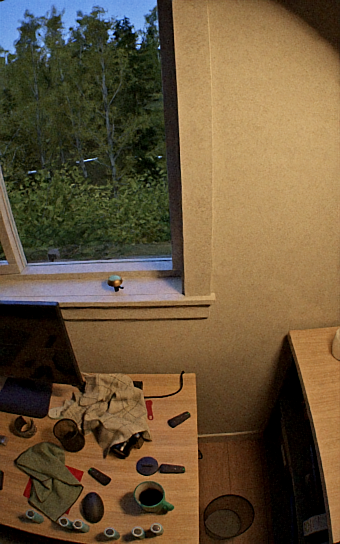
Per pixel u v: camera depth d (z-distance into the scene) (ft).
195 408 3.488
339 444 2.403
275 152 2.488
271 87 2.156
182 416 3.376
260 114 2.303
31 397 3.598
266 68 2.062
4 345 3.059
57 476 2.732
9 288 3.622
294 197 2.722
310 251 3.050
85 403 3.452
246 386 4.395
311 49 1.905
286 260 3.124
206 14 1.783
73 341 3.905
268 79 2.117
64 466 2.870
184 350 3.932
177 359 4.038
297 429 3.891
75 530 2.332
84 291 3.510
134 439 2.992
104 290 3.506
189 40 1.926
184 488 2.726
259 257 3.115
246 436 5.319
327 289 3.330
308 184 2.637
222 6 1.765
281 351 3.939
